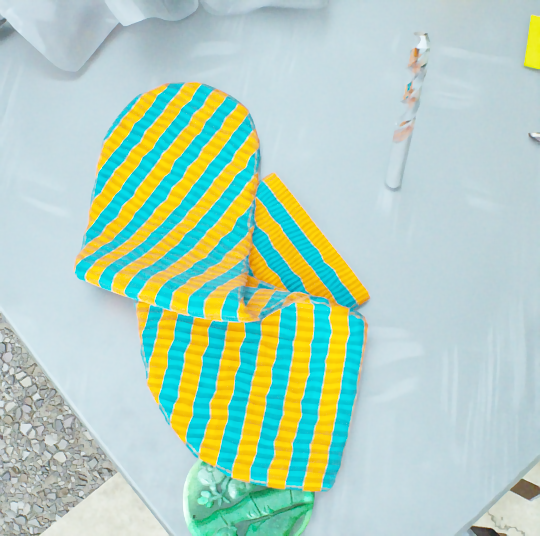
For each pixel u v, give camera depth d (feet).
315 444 1.224
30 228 1.409
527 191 1.404
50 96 1.500
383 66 1.499
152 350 1.279
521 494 2.286
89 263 1.301
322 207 1.405
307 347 1.281
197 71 1.507
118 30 1.546
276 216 1.383
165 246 1.335
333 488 1.244
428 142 1.442
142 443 1.276
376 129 1.453
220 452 1.216
